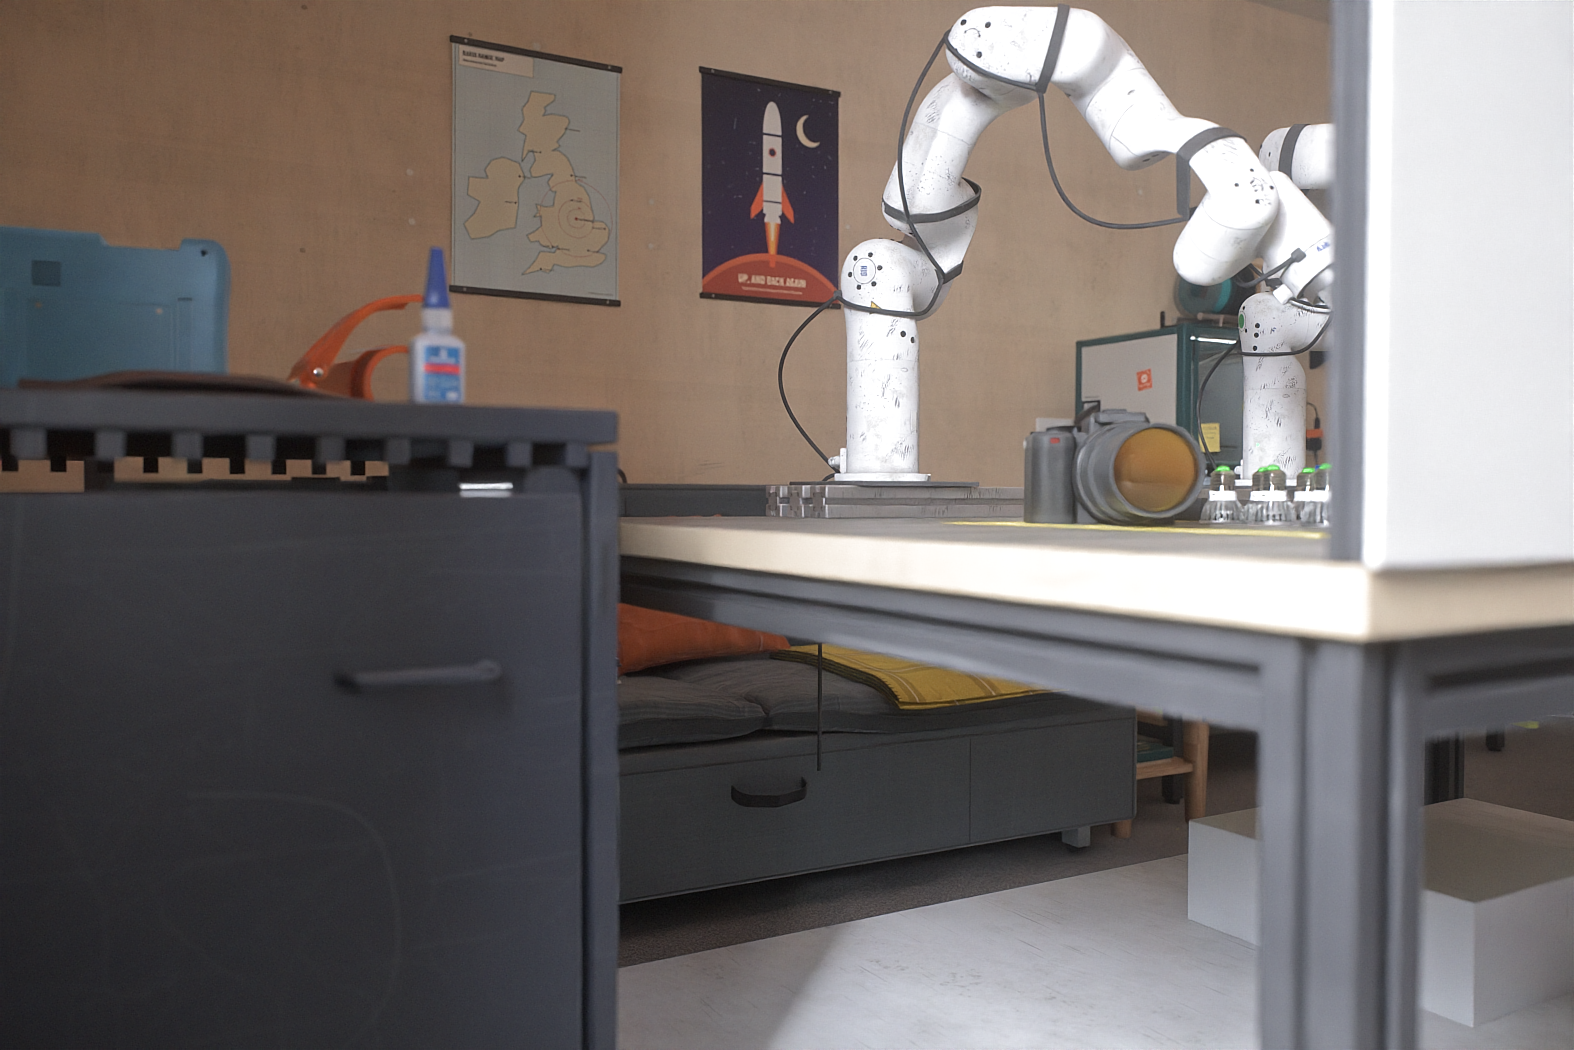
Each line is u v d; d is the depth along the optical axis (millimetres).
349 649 774
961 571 747
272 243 2738
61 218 2542
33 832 694
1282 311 1958
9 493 686
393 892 790
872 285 1567
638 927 2295
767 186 3328
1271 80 4274
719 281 3264
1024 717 2620
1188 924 1639
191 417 727
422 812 798
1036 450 1243
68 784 701
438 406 797
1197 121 1340
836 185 3432
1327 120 4418
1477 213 539
